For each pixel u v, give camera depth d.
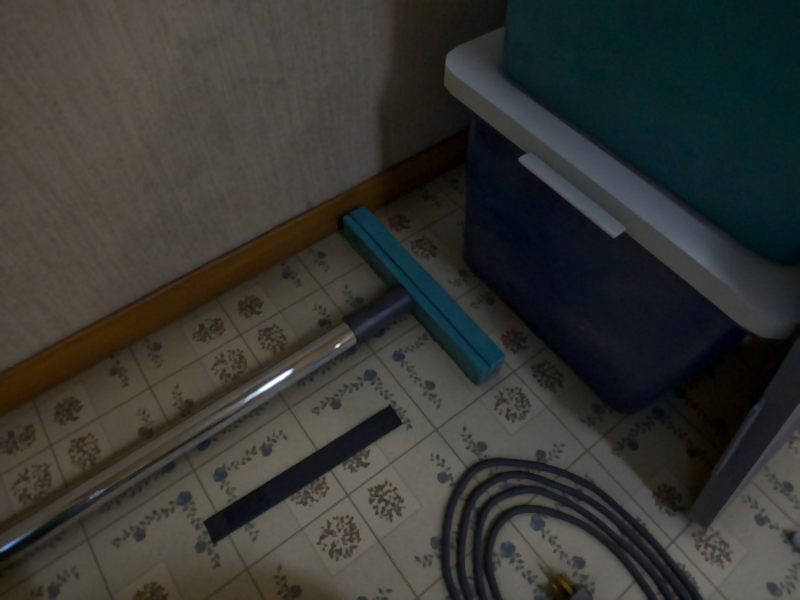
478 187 0.549
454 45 0.613
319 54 0.508
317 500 0.525
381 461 0.547
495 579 0.483
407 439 0.560
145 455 0.512
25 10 0.338
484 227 0.588
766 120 0.294
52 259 0.481
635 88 0.354
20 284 0.477
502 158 0.488
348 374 0.600
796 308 0.325
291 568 0.490
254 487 0.530
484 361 0.566
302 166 0.599
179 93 0.447
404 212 0.735
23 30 0.345
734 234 0.353
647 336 0.453
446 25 0.583
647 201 0.373
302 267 0.681
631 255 0.417
